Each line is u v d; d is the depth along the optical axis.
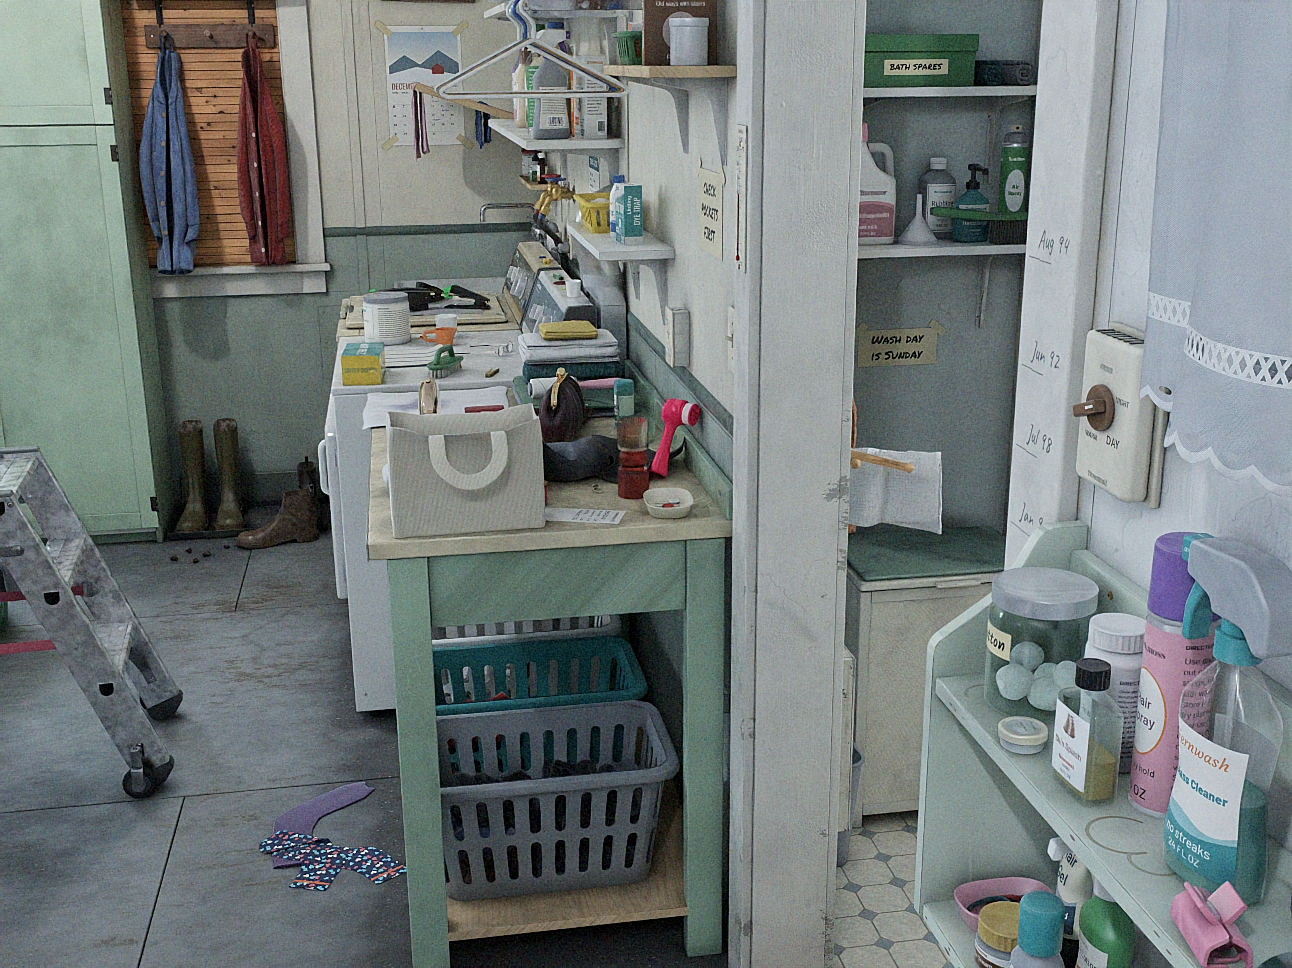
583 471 2.761
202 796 3.422
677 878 2.855
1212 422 0.824
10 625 4.470
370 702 3.784
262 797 3.415
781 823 2.563
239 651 4.259
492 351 3.864
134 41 5.118
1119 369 1.095
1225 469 0.817
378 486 2.761
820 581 2.440
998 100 3.140
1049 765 1.083
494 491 2.478
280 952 2.820
